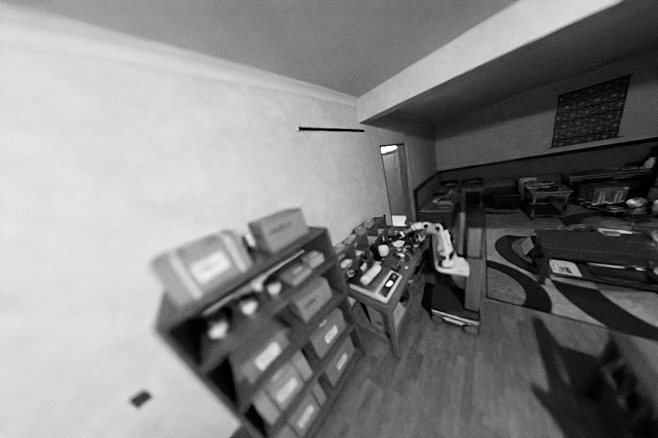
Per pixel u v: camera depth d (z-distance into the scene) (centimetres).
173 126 83.8
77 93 61.3
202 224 95.1
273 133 126.2
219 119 99.2
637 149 310.7
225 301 105.2
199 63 87.3
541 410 98.4
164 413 83.1
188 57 82.6
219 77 96.9
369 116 198.6
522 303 165.1
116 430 70.6
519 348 131.7
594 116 334.2
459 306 158.3
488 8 101.4
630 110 304.4
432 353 146.0
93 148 65.1
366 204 232.3
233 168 106.5
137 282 76.0
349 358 149.4
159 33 68.6
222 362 97.9
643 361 70.3
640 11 138.6
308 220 155.5
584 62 255.4
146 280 78.3
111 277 69.9
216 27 73.4
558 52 194.1
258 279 108.5
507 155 452.0
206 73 91.8
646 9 137.2
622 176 276.7
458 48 127.2
